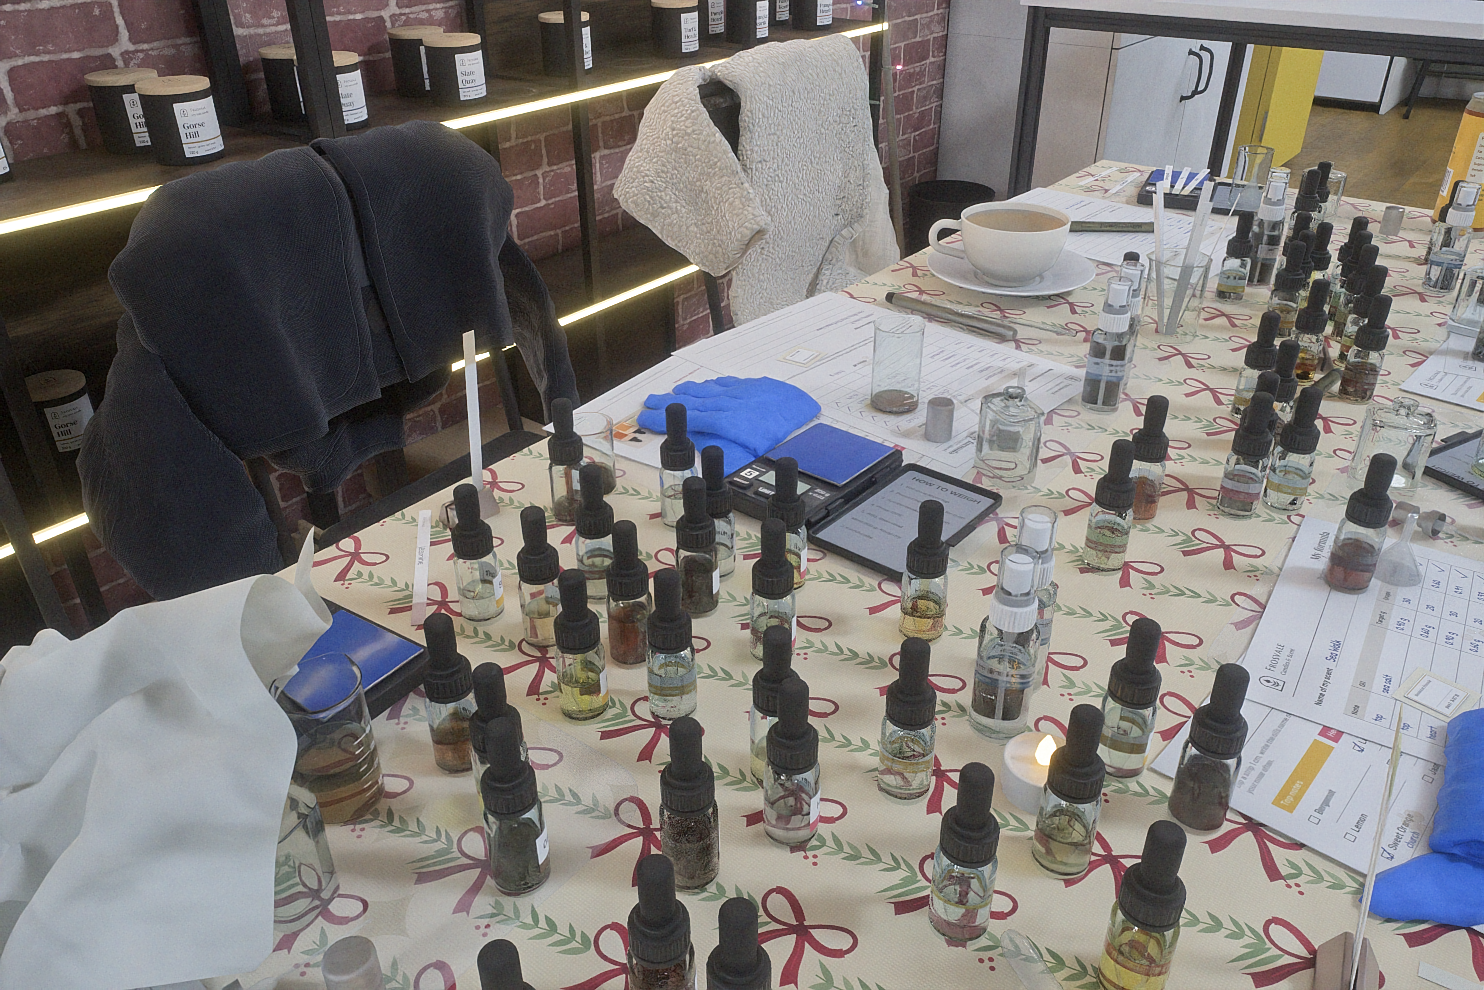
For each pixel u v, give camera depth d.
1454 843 0.488
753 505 0.734
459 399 2.093
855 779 0.539
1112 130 2.930
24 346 1.455
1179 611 0.653
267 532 1.247
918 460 0.807
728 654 0.622
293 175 1.195
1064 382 0.918
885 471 0.770
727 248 1.592
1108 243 1.227
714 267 1.611
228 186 1.148
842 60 1.787
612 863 0.496
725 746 0.559
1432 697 0.580
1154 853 0.398
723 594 0.671
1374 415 0.868
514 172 2.030
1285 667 0.603
